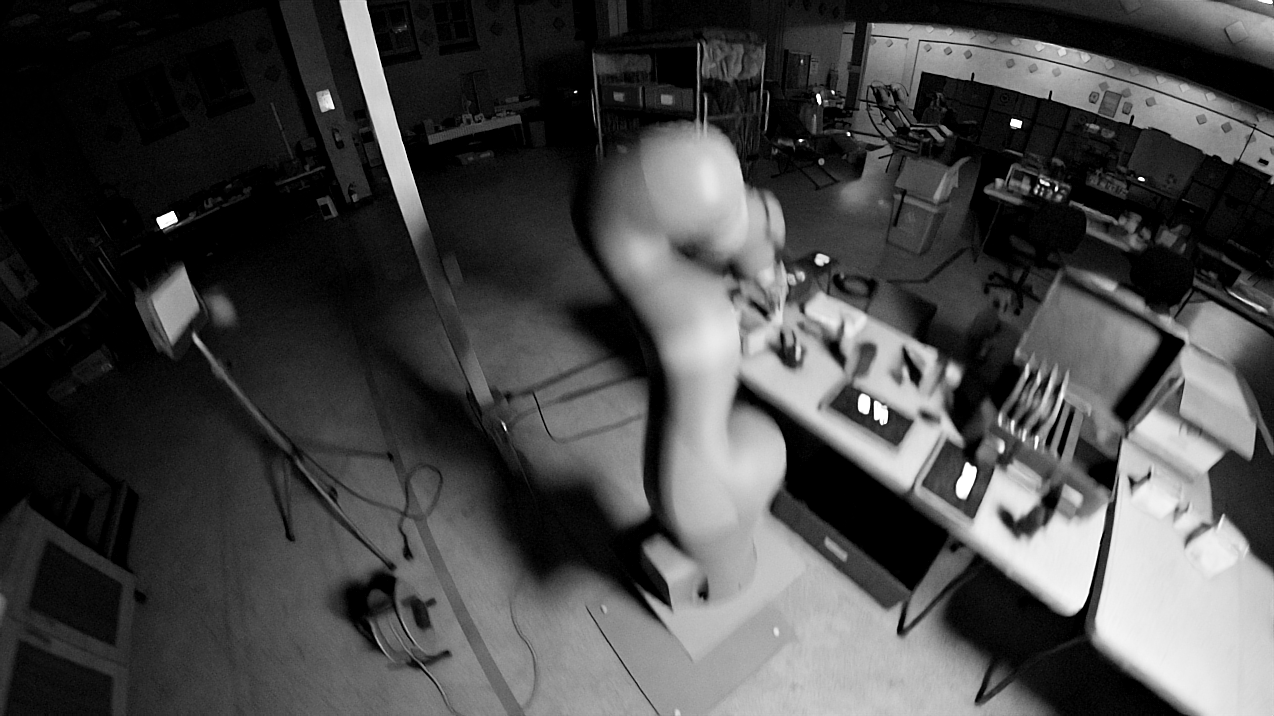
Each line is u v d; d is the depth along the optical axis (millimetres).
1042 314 982
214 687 1008
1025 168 2820
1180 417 864
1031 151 7748
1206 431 795
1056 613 1136
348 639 1241
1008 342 1519
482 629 1310
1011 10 7366
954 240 3744
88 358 2500
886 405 1059
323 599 1349
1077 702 882
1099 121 6890
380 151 873
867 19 10645
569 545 1567
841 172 5625
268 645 1175
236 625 1211
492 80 9184
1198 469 840
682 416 519
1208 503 804
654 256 502
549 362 2430
